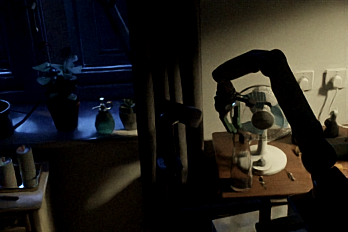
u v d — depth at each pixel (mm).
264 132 2309
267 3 2396
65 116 2662
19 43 2776
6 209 2430
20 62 2823
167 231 2849
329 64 2540
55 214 2953
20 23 2728
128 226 3009
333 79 2551
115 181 2870
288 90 1821
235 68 1973
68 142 2663
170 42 2265
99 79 2914
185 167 2527
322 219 1843
